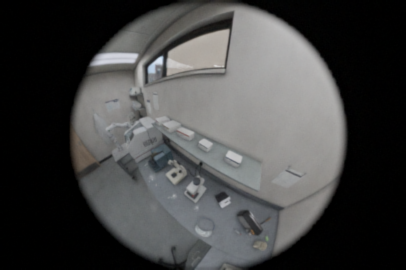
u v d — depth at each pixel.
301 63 0.104
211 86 0.411
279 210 0.431
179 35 0.321
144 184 1.201
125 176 1.155
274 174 0.393
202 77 0.411
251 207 0.537
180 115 0.695
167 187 0.657
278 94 0.239
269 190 0.459
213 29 0.240
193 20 0.186
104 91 0.760
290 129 0.259
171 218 0.813
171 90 0.622
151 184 0.630
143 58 0.697
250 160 0.437
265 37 0.127
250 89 0.306
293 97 0.199
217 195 0.650
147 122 0.928
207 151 0.463
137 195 0.945
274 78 0.217
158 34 0.334
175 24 0.235
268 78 0.233
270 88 0.249
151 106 1.071
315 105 0.138
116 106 1.218
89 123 0.627
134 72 1.192
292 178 0.309
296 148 0.261
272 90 0.248
